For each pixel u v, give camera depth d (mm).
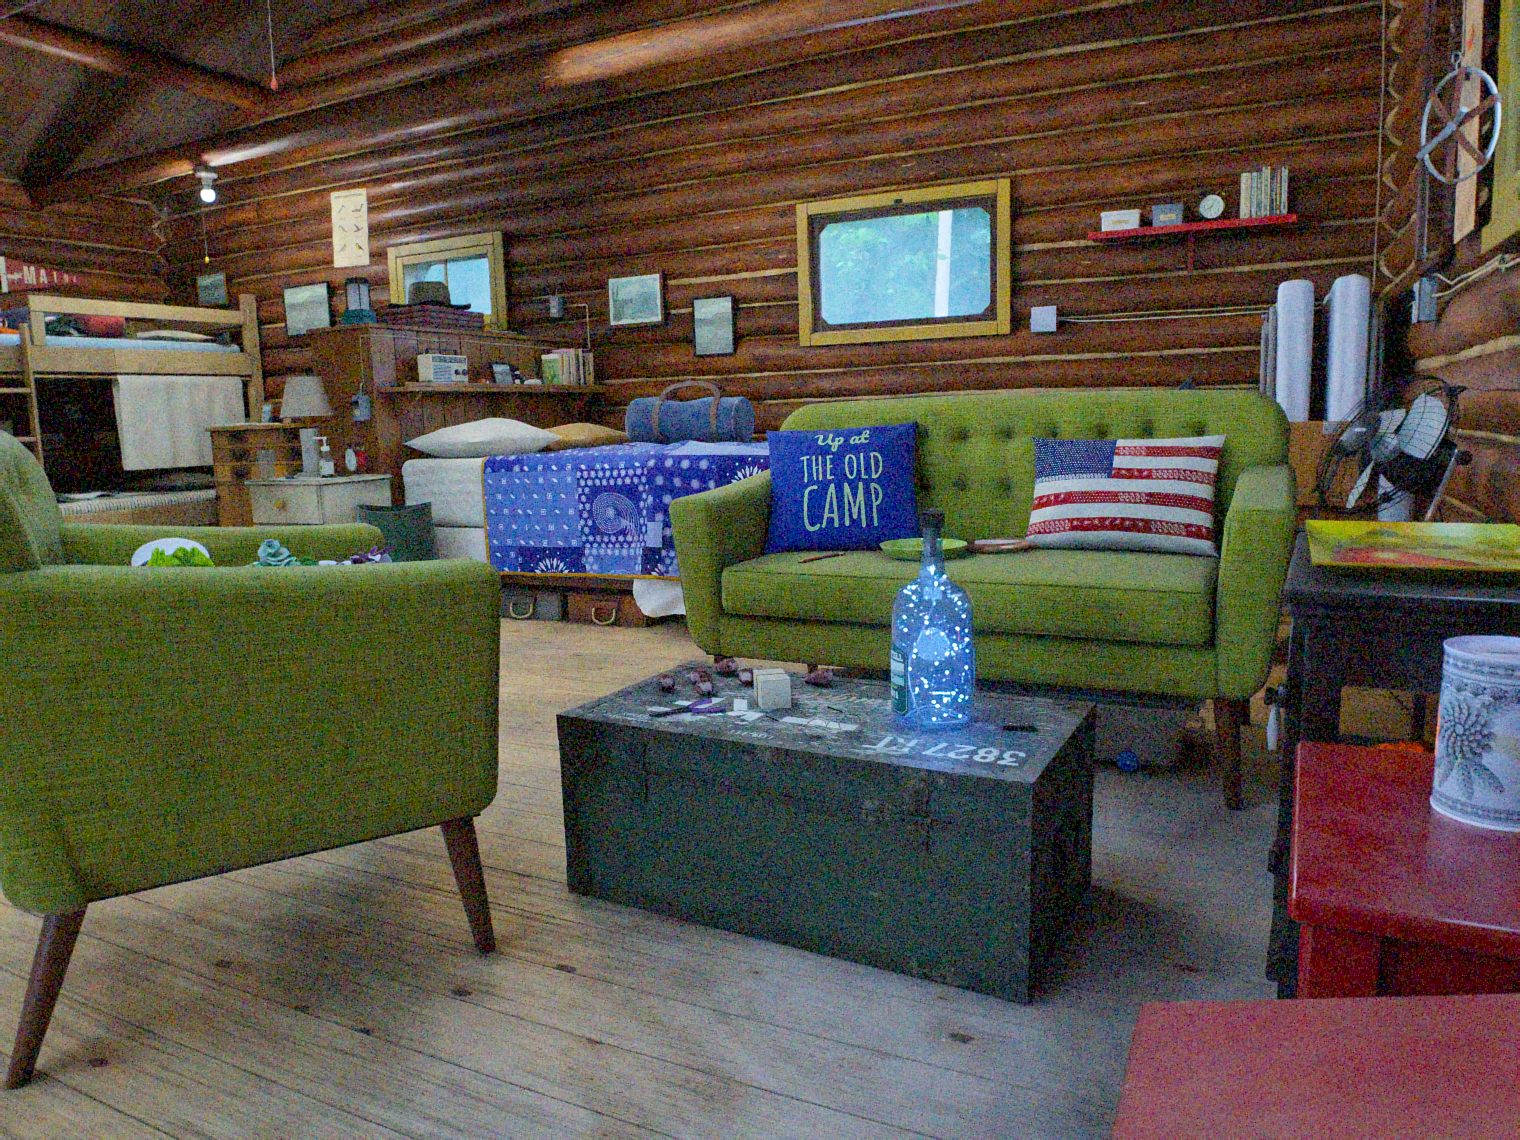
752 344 5220
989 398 2741
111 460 6899
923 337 4785
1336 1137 421
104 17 5422
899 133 4709
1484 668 849
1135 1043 528
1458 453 1848
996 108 4512
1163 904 1663
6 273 6216
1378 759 1040
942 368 4807
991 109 4522
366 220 6213
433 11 5802
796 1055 1302
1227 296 4220
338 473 4486
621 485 3869
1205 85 4126
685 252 5332
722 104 5110
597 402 5691
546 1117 1196
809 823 1524
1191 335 4297
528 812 2157
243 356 6641
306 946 1612
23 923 1701
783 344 5142
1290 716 1199
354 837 1433
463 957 1570
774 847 1561
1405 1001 501
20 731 1171
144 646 1222
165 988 1493
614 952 1574
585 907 1724
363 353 4314
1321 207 4014
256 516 4181
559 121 5514
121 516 5956
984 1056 1286
